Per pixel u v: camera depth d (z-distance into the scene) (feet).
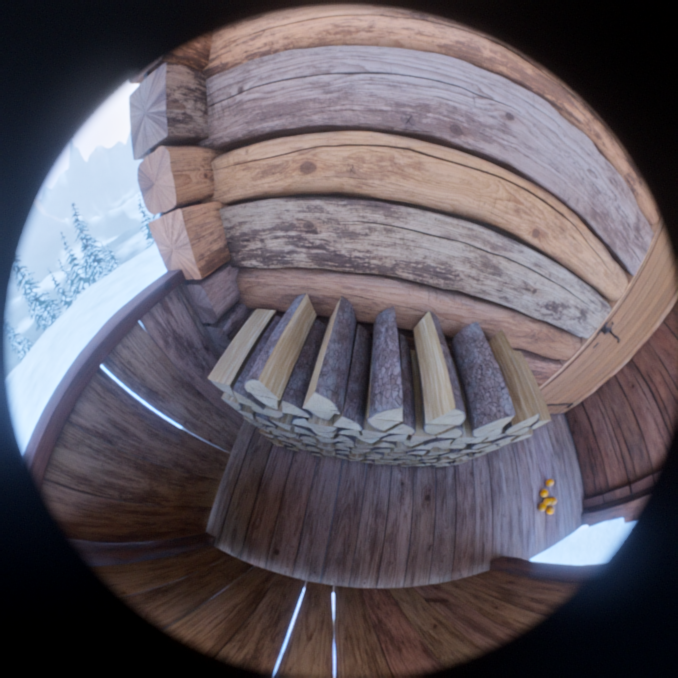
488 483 2.556
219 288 1.796
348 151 0.985
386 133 0.907
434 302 1.883
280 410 1.591
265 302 2.269
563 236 0.900
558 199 0.739
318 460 3.039
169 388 1.532
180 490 1.451
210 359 2.256
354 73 0.452
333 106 0.689
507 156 0.665
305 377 1.607
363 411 1.541
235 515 2.097
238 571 1.133
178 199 0.900
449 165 0.921
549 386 2.520
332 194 1.474
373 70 0.411
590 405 2.408
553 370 2.218
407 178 1.087
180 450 1.611
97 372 0.675
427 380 1.458
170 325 1.498
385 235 1.480
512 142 0.557
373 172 1.098
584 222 0.715
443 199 1.147
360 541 2.028
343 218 1.416
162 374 1.433
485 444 1.652
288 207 1.384
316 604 0.863
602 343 1.421
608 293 0.951
